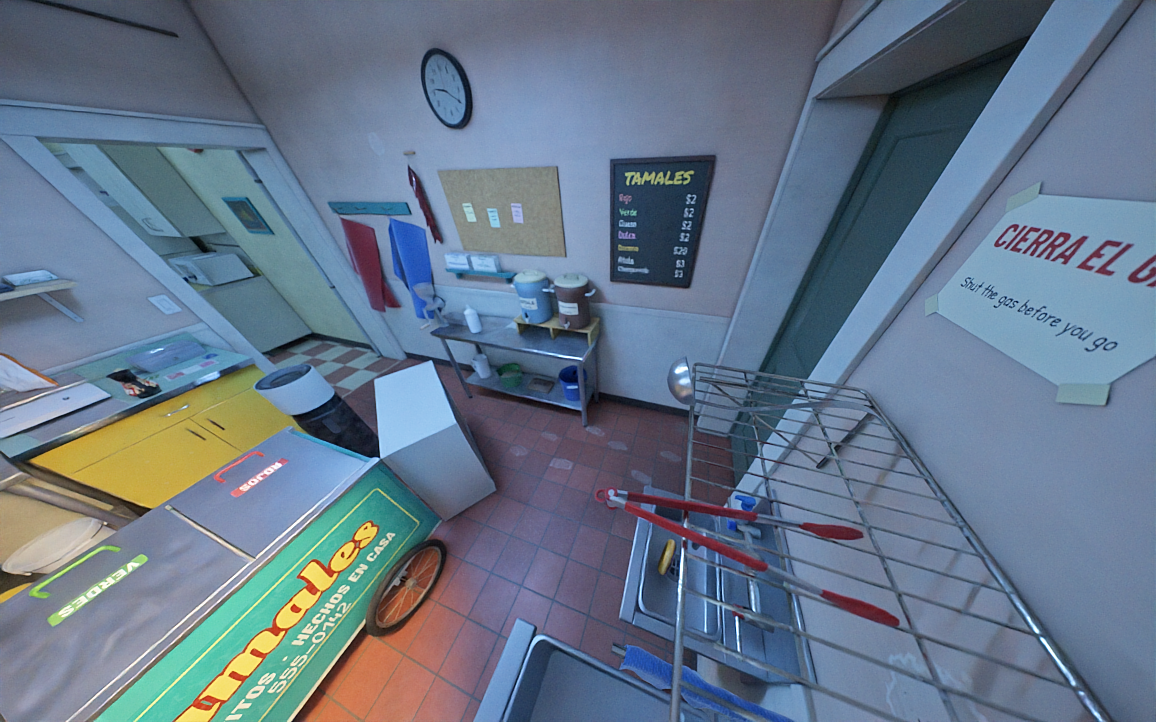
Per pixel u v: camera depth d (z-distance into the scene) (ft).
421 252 6.935
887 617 0.669
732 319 5.343
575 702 2.351
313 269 8.961
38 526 4.581
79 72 4.260
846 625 1.354
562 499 5.838
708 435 7.187
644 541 2.591
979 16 1.461
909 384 1.257
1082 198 0.793
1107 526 0.649
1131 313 0.668
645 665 1.361
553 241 5.651
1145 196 0.682
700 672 3.435
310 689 3.116
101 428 4.020
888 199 2.873
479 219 5.871
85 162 7.523
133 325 5.097
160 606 2.243
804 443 2.048
